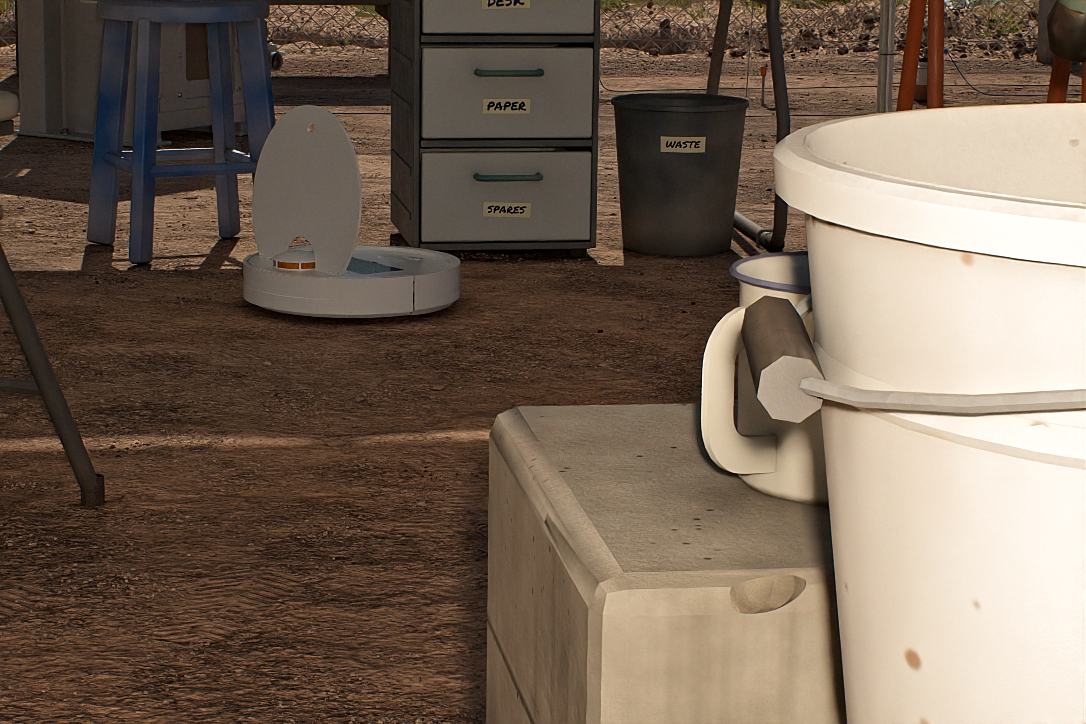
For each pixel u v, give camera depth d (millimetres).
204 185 5642
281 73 8263
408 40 4685
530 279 4513
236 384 3624
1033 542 632
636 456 1065
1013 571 638
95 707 2286
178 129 6662
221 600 2607
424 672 2394
